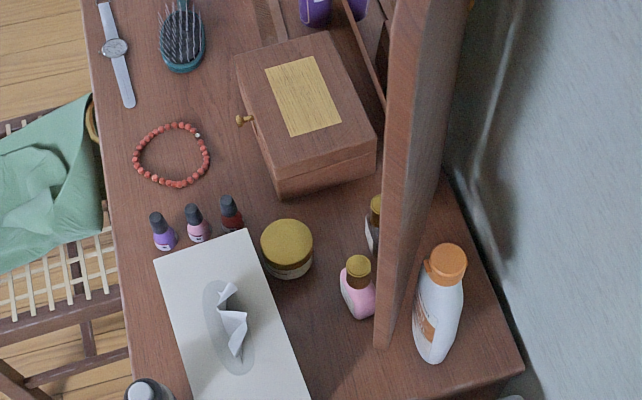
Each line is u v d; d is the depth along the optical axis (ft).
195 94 3.658
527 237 2.702
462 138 3.177
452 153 3.379
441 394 2.925
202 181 3.410
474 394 3.282
